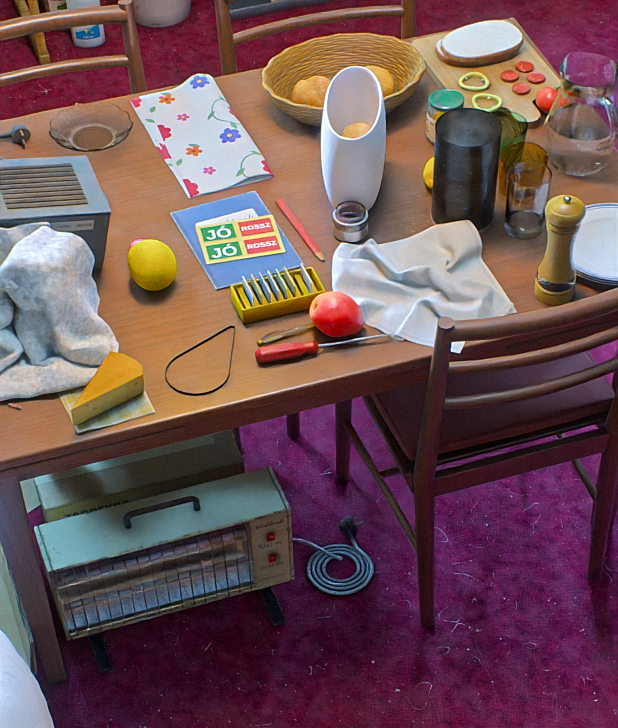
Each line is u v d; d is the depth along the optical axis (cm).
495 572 313.0
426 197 273.1
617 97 410.4
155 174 277.1
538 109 288.7
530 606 307.7
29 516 322.1
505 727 290.5
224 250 263.6
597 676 297.5
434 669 298.5
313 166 278.4
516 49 294.6
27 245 241.5
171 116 286.6
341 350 249.6
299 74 291.2
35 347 245.2
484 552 316.1
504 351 264.7
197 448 303.1
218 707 293.2
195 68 418.5
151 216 270.0
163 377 245.9
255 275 260.0
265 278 255.4
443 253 261.9
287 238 266.4
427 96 291.2
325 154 259.0
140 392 242.4
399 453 276.6
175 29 429.7
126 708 293.1
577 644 302.1
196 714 292.3
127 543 282.4
